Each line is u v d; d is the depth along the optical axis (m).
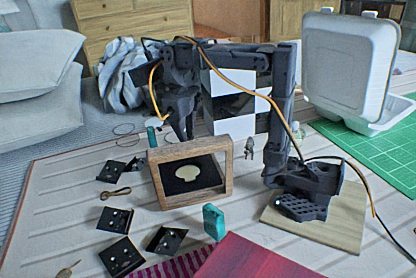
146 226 0.422
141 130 0.694
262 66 0.324
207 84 0.559
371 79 0.451
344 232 0.370
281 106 0.331
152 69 0.427
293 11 2.867
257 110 0.591
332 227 0.380
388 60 0.427
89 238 0.406
